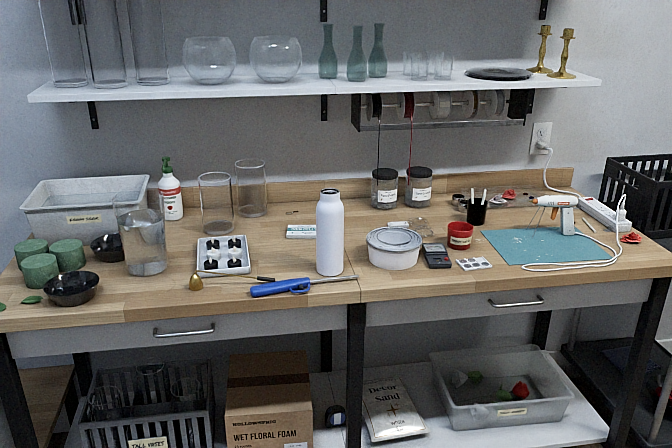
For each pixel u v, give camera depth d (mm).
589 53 1929
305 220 1819
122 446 1738
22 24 1623
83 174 1822
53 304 1367
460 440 1898
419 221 1816
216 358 2186
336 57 1800
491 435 1919
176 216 1809
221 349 2173
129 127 1786
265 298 1400
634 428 1958
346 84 1640
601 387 2162
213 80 1687
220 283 1460
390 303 1520
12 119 1722
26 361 2061
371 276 1496
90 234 1635
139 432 1884
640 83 2004
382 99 1737
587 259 1584
